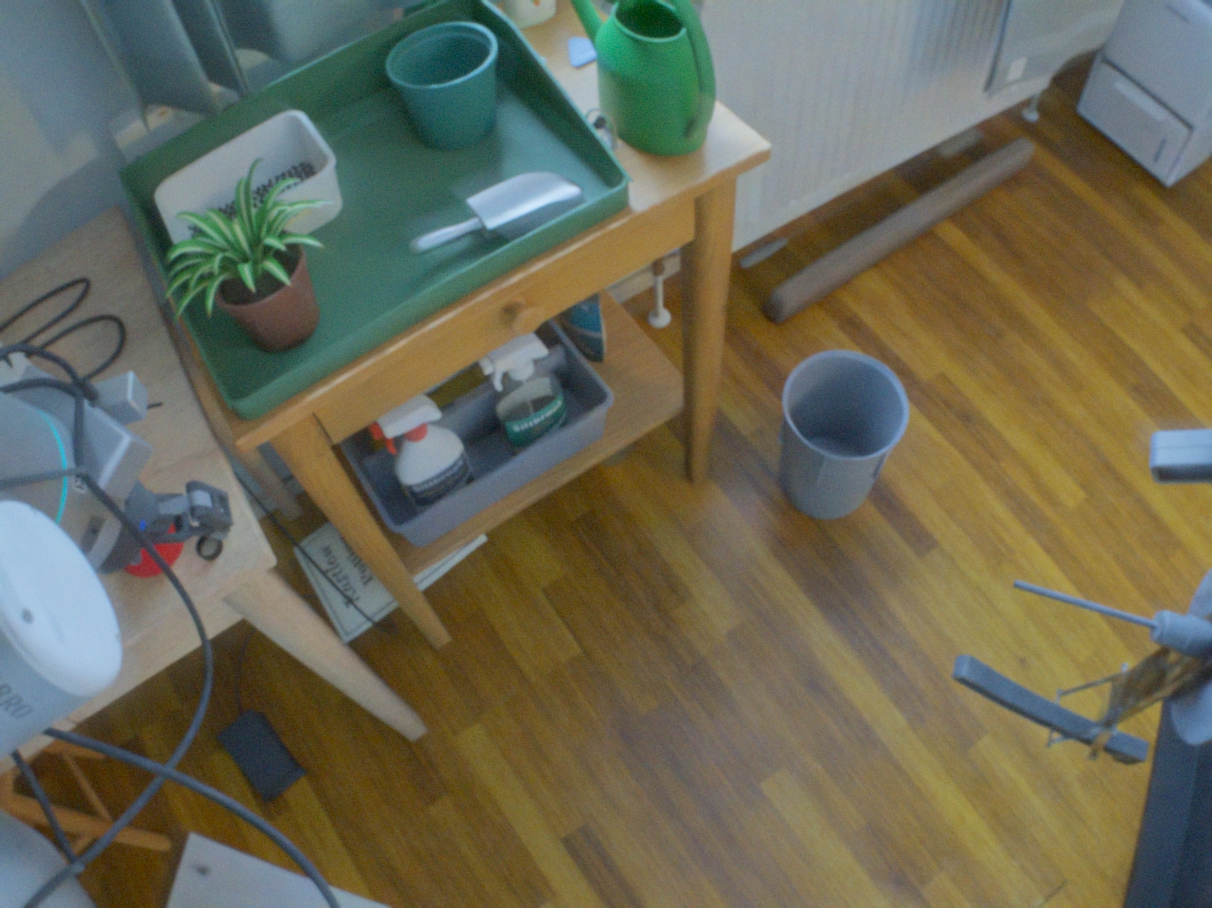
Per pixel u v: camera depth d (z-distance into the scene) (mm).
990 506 1512
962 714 1353
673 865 1284
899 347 1672
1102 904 1185
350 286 849
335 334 823
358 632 1466
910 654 1406
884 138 1595
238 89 797
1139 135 1796
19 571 341
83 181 921
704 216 980
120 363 849
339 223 889
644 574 1502
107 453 466
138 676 813
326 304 841
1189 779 1235
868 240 1701
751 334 1704
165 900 1283
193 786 429
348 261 864
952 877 1237
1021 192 1844
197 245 703
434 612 1494
